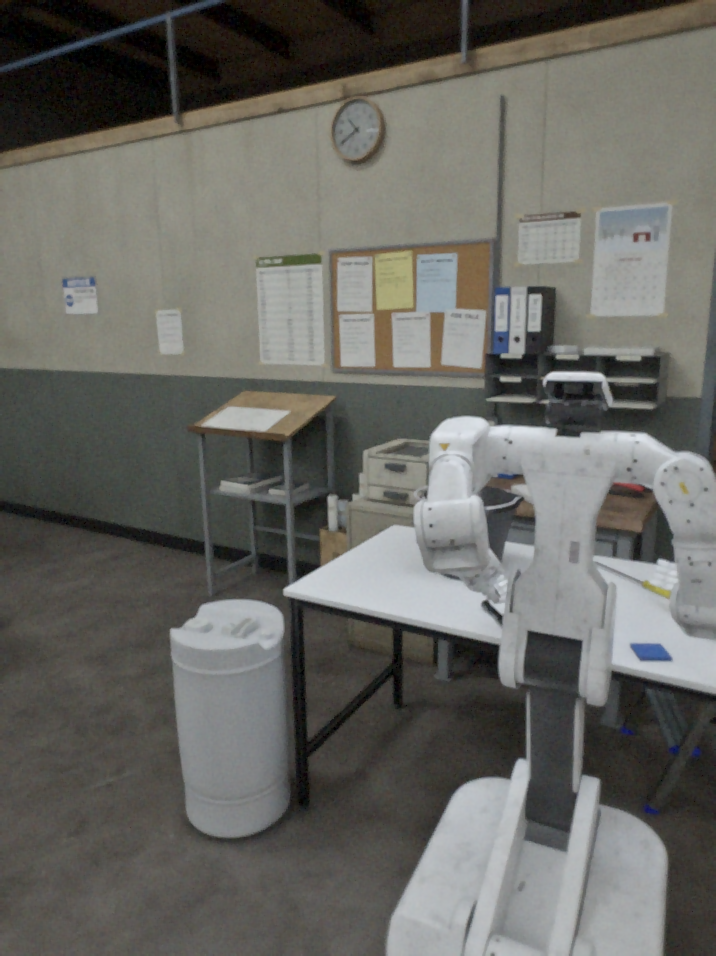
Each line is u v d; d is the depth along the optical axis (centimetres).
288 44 883.4
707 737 262.9
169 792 237.1
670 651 168.3
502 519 208.3
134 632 358.0
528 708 153.7
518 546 245.2
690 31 272.1
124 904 192.2
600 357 295.9
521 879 157.6
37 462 549.1
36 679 312.9
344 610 201.2
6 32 772.3
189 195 416.9
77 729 274.3
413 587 210.0
